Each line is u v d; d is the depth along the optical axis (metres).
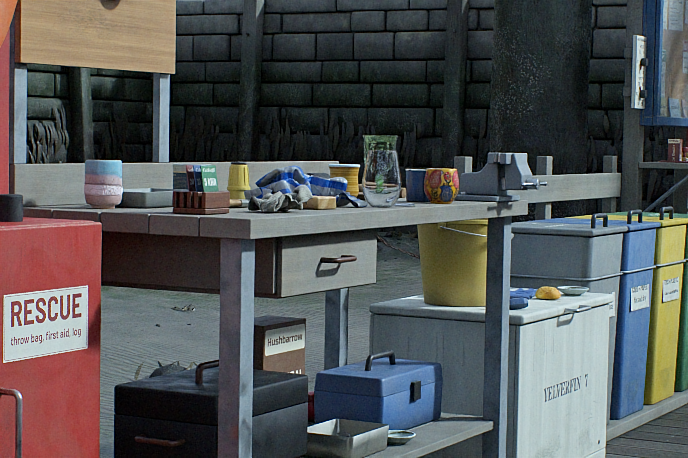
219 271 3.299
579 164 6.810
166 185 3.812
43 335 2.924
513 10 6.735
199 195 3.182
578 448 4.862
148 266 3.384
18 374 2.868
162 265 3.367
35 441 2.918
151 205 3.411
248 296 3.129
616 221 5.784
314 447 3.734
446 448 4.533
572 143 6.761
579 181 6.252
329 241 3.410
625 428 5.562
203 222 3.109
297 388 3.575
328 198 3.497
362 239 3.541
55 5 3.399
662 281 5.907
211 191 3.216
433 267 4.592
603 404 5.045
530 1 6.701
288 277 3.265
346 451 3.693
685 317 6.214
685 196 7.440
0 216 2.985
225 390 3.132
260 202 3.312
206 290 3.341
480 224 4.540
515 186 4.108
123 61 3.617
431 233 4.579
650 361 5.898
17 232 2.848
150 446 3.378
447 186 3.901
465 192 4.140
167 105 3.804
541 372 4.564
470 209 3.956
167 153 3.813
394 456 3.775
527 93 6.722
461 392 4.503
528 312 4.467
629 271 5.540
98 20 3.530
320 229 3.297
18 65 3.327
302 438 3.605
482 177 4.149
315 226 3.278
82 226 3.011
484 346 4.463
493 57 6.882
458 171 5.353
